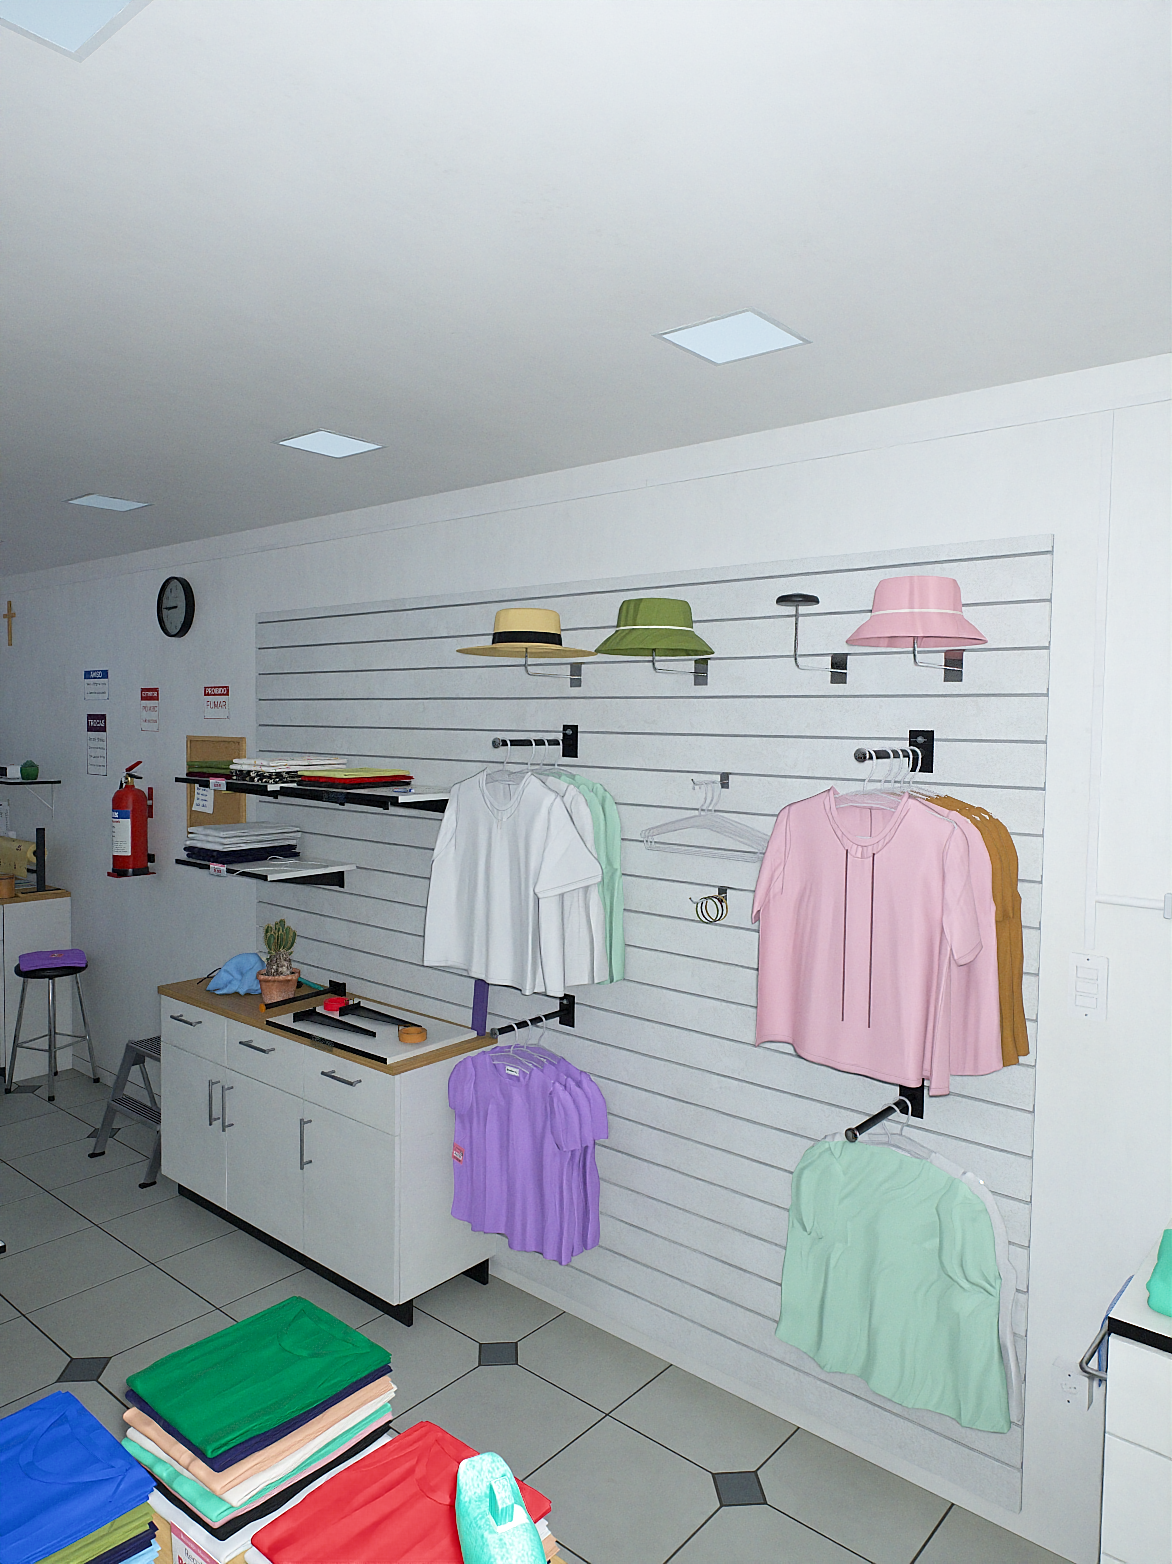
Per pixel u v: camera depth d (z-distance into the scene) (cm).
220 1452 131.1
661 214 154.5
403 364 221.4
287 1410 137.7
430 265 172.9
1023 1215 229.8
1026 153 136.8
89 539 447.3
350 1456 146.0
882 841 215.7
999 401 230.2
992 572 230.2
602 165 141.1
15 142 137.4
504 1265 334.8
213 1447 130.4
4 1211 380.8
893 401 242.3
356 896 378.6
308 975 398.9
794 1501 243.8
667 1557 227.0
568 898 285.8
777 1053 268.4
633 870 296.8
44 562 516.8
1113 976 218.6
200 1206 386.7
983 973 212.1
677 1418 272.4
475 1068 305.7
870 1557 227.7
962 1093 237.8
